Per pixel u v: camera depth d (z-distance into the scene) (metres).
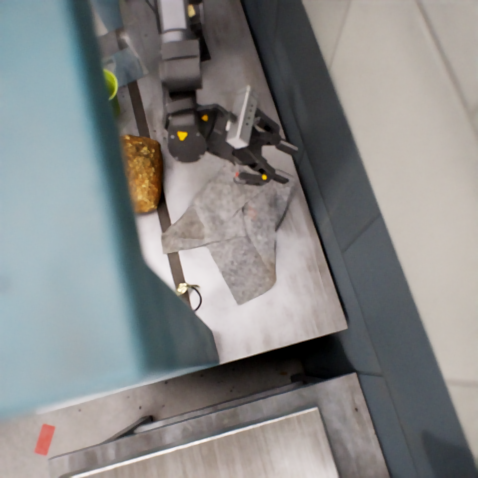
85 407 1.578
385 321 0.654
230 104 0.957
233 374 1.599
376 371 0.762
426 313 0.513
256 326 0.833
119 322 0.173
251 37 1.001
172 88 0.613
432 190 0.431
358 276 0.725
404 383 0.643
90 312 0.175
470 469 0.505
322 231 0.875
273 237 0.842
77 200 0.187
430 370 0.543
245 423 0.818
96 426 1.560
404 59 0.420
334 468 0.768
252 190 0.881
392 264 0.574
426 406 0.584
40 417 1.571
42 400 0.167
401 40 0.417
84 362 0.170
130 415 1.568
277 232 0.880
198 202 0.868
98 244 0.182
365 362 0.814
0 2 0.214
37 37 0.209
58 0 0.214
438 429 0.565
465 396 0.472
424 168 0.435
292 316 0.837
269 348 0.822
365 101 0.528
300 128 0.839
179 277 0.861
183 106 0.594
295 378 1.455
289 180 0.746
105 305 0.175
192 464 0.774
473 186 0.366
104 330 0.173
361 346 0.813
